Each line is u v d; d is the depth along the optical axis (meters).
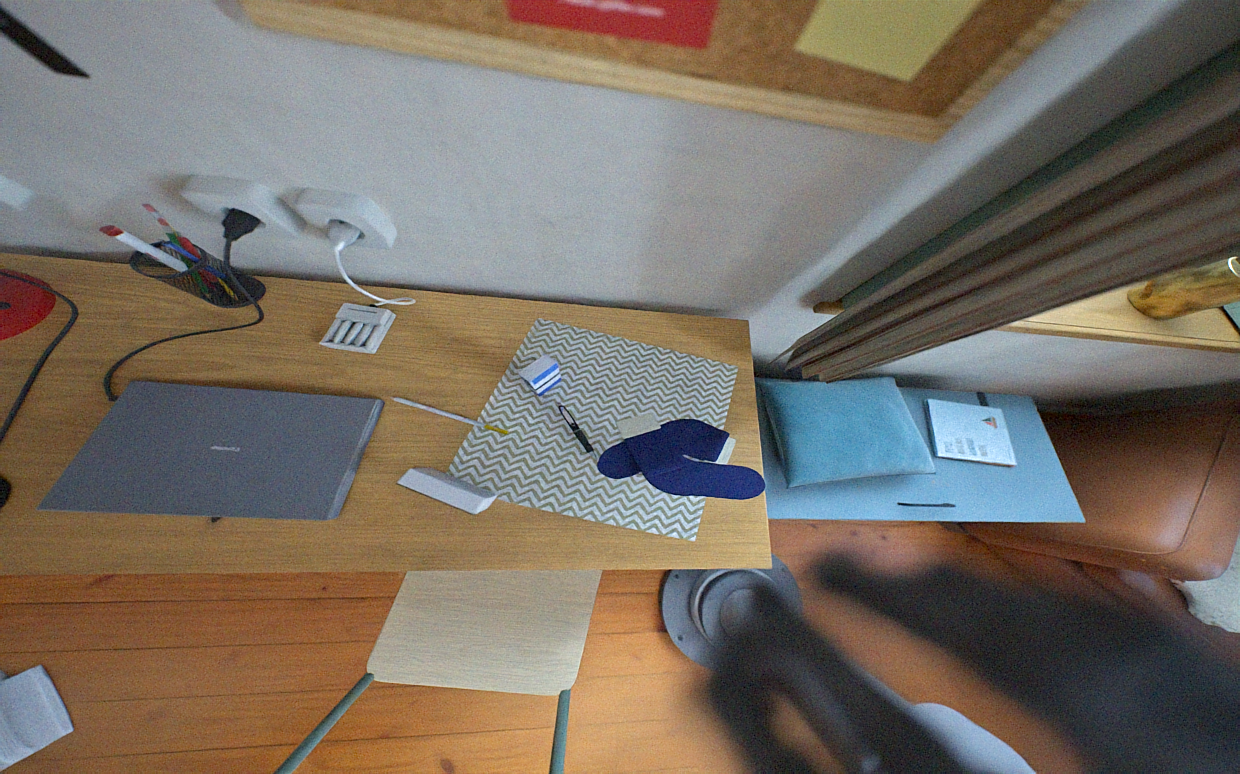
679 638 1.015
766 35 0.247
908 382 1.205
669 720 0.982
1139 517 0.883
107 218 0.478
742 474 0.550
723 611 0.969
